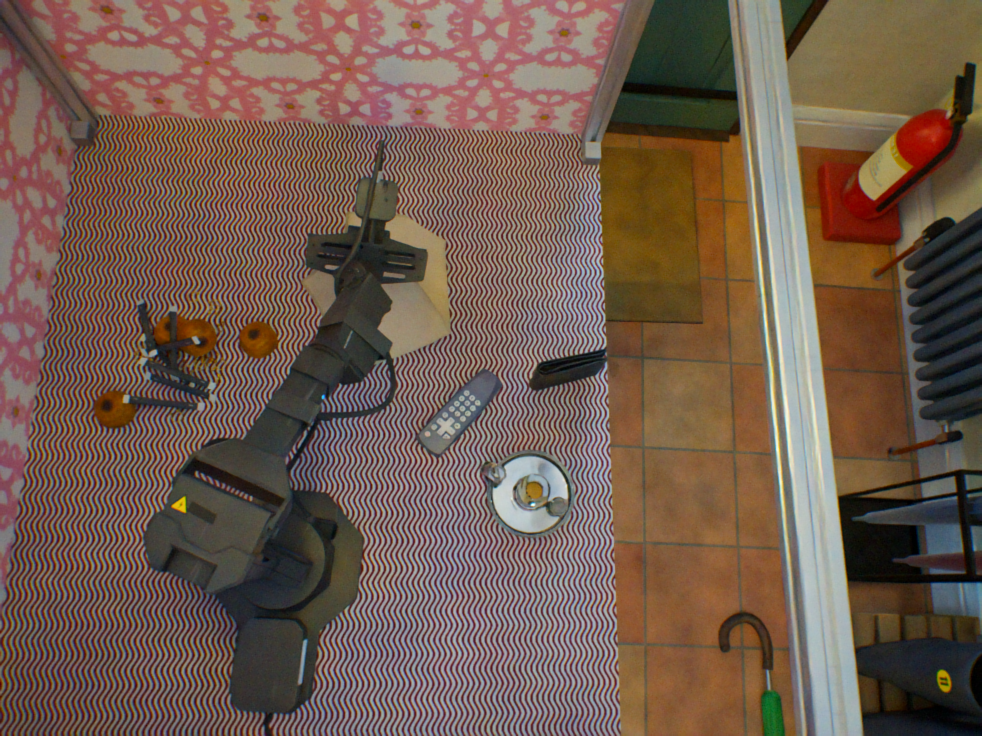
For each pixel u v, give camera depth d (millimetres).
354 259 934
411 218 1269
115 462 1131
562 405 1205
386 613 1105
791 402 525
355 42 1106
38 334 1153
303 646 1048
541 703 1089
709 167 2154
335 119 1291
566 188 1305
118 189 1243
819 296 2076
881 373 2031
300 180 1272
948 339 1704
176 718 1049
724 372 1999
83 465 1127
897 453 1949
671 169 2134
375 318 879
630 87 2000
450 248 1260
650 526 1880
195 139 1277
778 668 1815
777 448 536
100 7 1037
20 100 1089
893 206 2109
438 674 1089
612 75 1132
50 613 1071
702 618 1832
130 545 1103
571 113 1275
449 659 1095
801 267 553
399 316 1199
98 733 1037
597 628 1122
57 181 1200
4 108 1050
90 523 1106
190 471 725
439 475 1162
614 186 2107
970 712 1300
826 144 2184
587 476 1179
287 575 940
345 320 840
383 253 986
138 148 1265
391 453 1166
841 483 1945
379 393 1188
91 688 1050
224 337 1193
